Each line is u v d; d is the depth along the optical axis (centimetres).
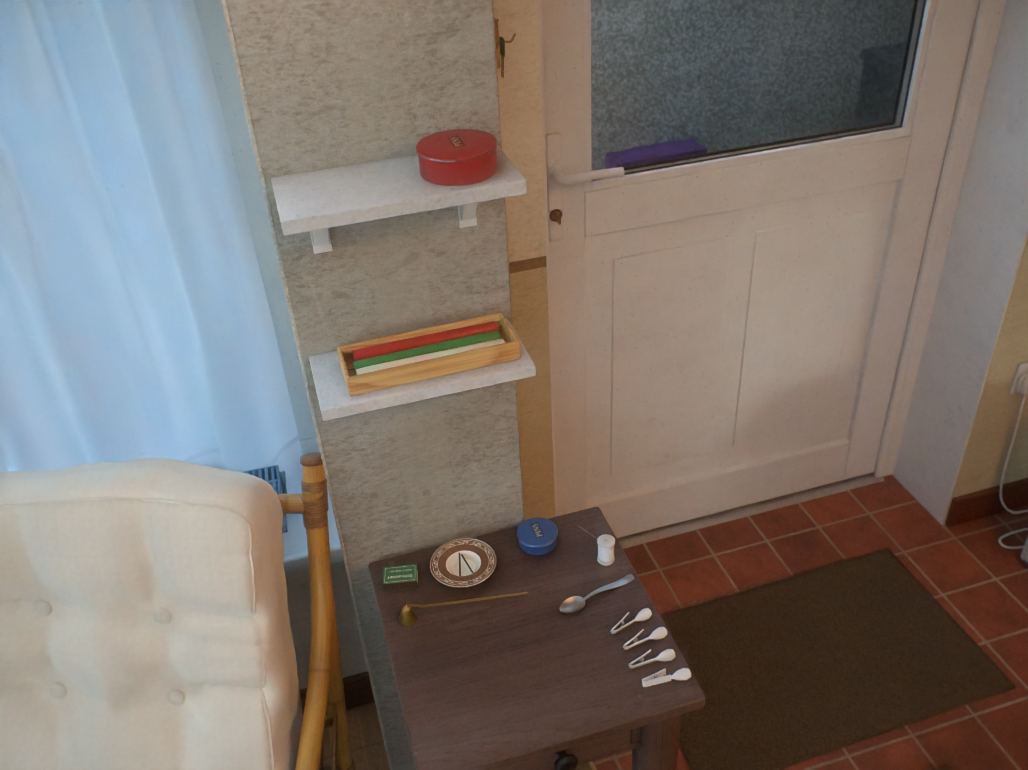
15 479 131.5
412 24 109.0
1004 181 200.6
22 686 137.9
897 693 204.5
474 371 123.5
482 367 124.2
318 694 140.0
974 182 209.2
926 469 247.7
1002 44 193.4
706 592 231.4
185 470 130.8
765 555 240.5
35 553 128.6
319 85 109.7
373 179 111.5
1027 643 214.1
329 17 105.9
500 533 155.3
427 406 139.4
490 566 147.0
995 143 200.9
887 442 254.9
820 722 199.6
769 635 219.0
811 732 197.8
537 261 166.4
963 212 214.5
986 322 214.7
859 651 213.9
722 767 192.3
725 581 234.0
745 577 234.8
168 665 133.4
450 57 112.3
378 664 167.2
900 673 208.5
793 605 226.0
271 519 129.9
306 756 135.3
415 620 140.7
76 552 126.9
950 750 193.3
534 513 200.3
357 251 122.5
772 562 238.4
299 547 178.7
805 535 245.6
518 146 153.5
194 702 136.0
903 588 228.6
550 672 132.1
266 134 111.0
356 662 203.2
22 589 132.6
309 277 122.6
